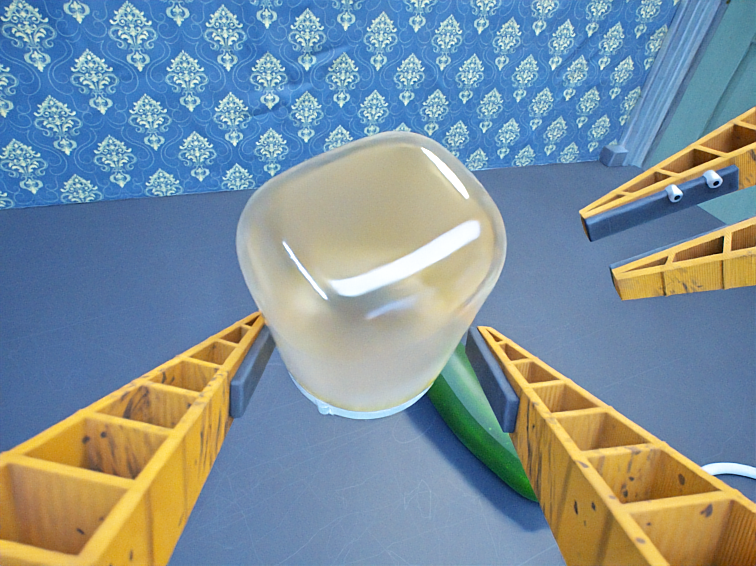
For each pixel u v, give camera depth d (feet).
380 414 0.376
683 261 0.306
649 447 0.200
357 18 1.782
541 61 2.175
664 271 0.308
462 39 1.977
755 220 0.300
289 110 1.908
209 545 0.980
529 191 2.317
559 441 0.201
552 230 2.066
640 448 0.199
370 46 1.863
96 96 1.642
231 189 2.031
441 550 1.022
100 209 1.823
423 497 1.106
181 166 1.895
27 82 1.549
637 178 0.371
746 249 0.290
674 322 1.684
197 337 1.396
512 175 2.430
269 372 1.328
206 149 1.888
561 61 2.212
